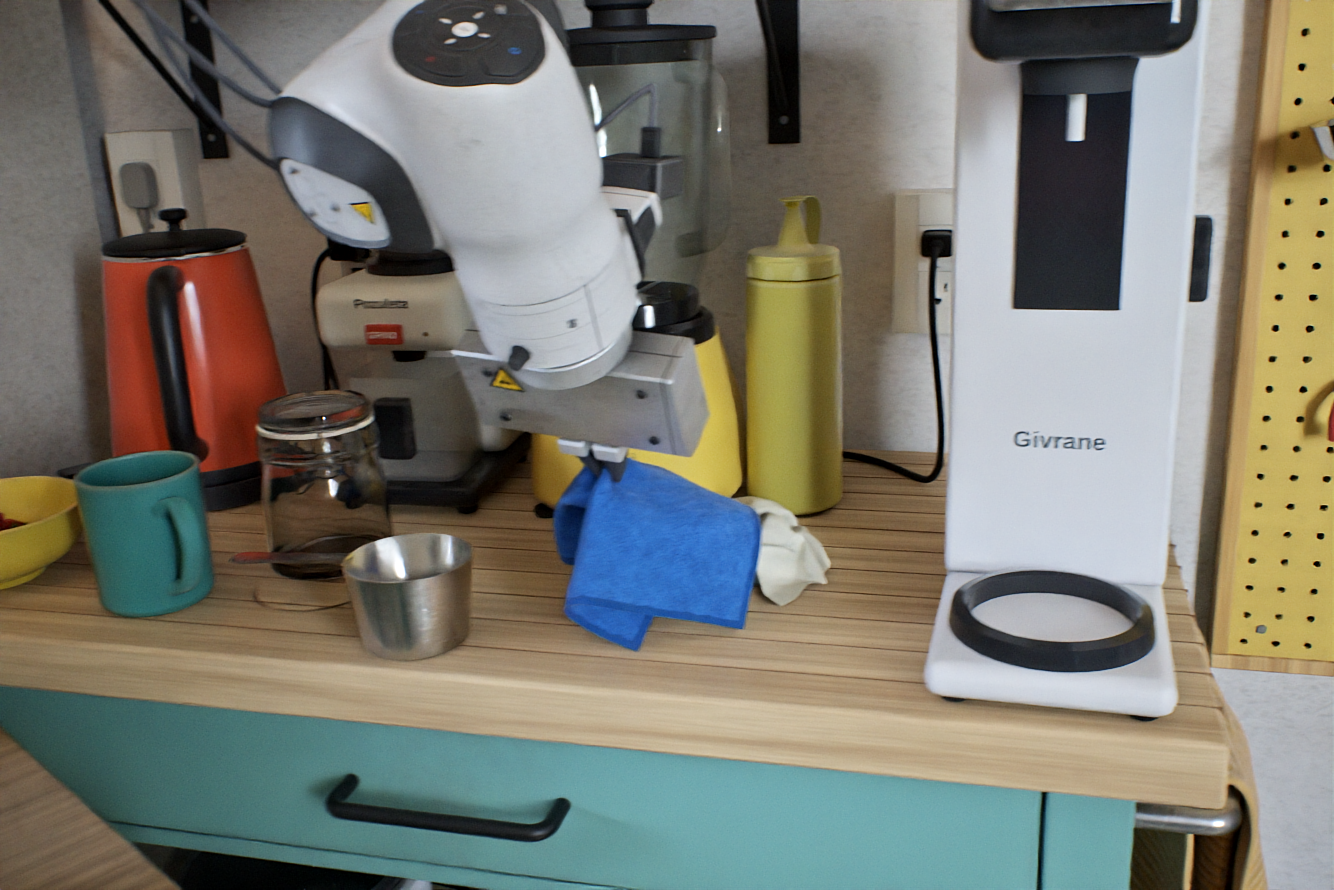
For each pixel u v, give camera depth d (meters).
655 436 0.736
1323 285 1.029
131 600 0.877
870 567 0.911
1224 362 1.087
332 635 0.845
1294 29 0.980
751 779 0.788
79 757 0.929
